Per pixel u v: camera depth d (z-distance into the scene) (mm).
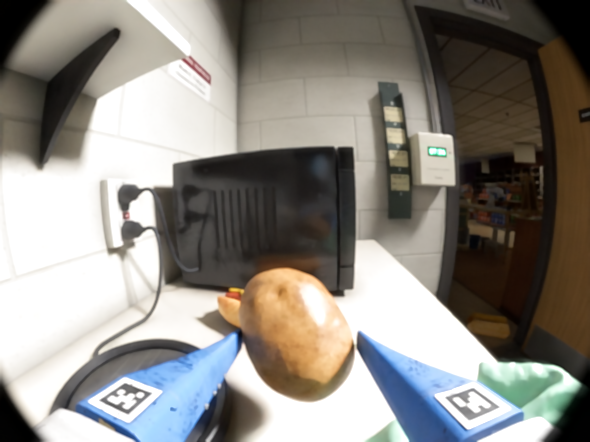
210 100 620
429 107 743
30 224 144
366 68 757
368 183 838
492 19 560
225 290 416
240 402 153
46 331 145
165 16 317
